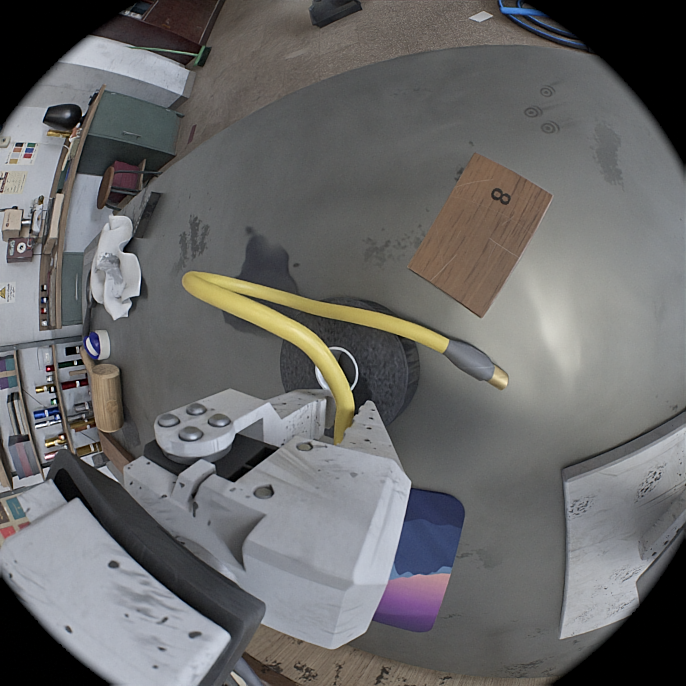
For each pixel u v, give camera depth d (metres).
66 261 1.227
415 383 0.164
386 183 0.165
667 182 0.064
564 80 0.084
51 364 1.413
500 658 0.140
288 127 0.196
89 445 1.748
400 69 0.141
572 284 0.119
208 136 1.561
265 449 0.078
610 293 0.106
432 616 0.176
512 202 0.116
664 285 0.083
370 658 0.243
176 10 1.065
